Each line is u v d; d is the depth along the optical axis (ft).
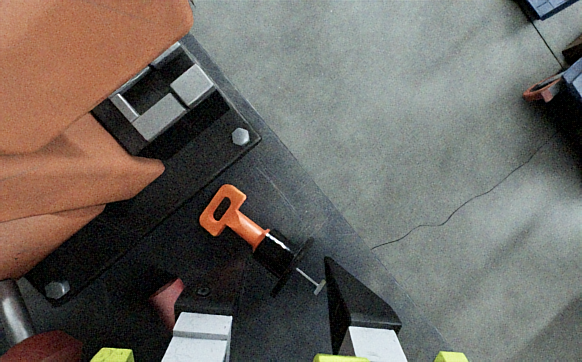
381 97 3.601
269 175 0.571
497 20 3.707
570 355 4.076
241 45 3.394
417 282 3.778
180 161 0.514
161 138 0.403
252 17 3.390
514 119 3.802
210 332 0.303
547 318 4.007
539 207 3.906
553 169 3.899
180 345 0.294
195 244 0.563
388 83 3.601
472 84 3.717
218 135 0.518
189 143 0.514
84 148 0.304
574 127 3.899
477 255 3.848
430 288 3.802
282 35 3.437
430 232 3.761
